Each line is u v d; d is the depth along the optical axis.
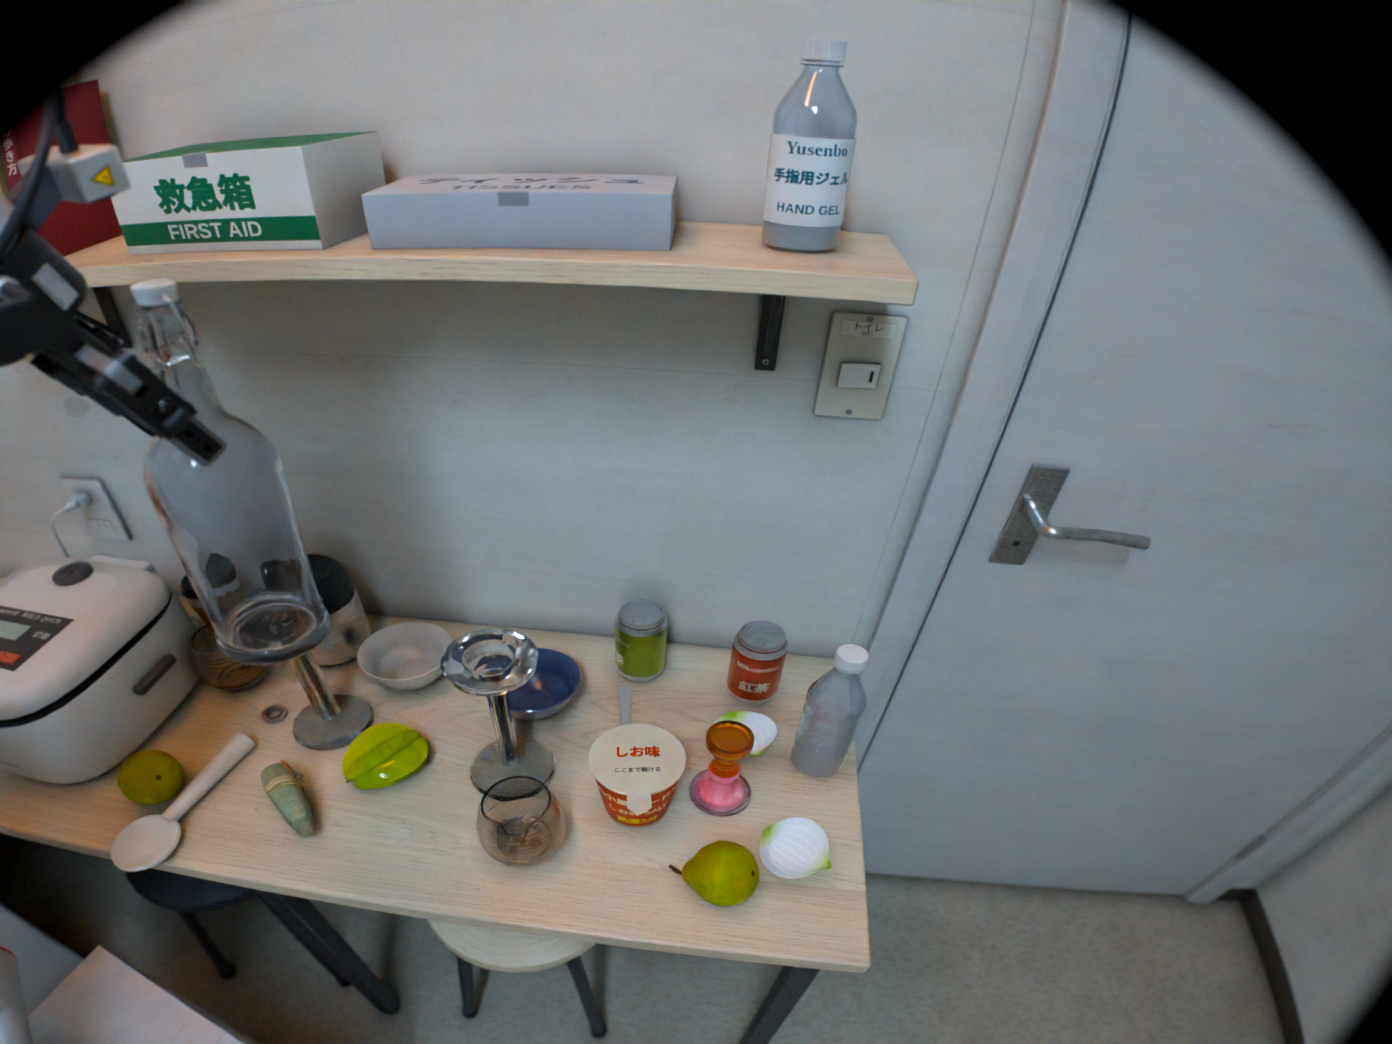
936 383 0.704
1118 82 0.488
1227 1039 1.179
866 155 0.562
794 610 0.957
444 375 0.767
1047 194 0.550
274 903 0.856
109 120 0.586
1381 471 0.685
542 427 0.800
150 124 0.590
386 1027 1.223
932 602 0.923
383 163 0.610
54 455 0.916
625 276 0.500
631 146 0.581
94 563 0.854
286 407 0.820
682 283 0.499
